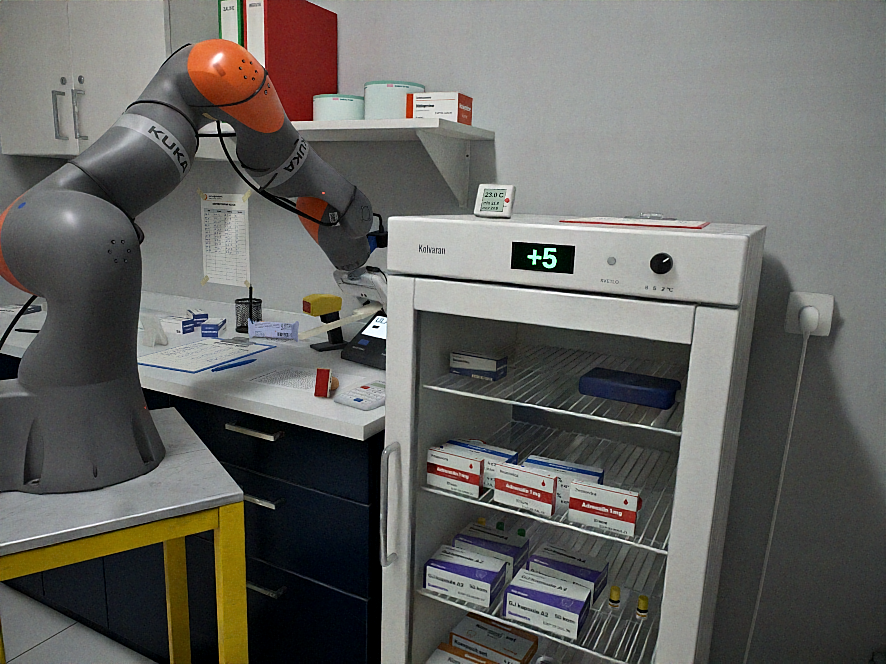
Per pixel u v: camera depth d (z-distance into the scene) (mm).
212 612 1630
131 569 1763
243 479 1499
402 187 1821
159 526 956
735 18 1379
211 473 1076
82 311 964
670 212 1503
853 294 1361
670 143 1478
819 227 1370
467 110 1532
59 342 972
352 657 1430
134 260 1007
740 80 1393
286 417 1350
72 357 982
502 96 1643
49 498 972
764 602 1548
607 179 1557
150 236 2334
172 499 982
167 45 1748
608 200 1564
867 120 1301
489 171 1693
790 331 1390
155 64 1770
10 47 2049
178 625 1453
